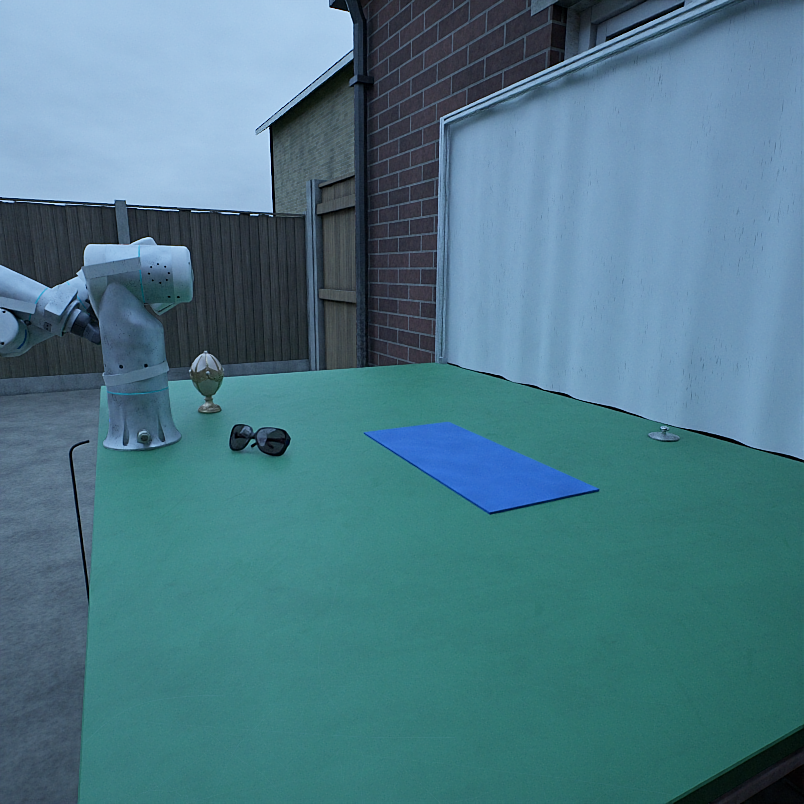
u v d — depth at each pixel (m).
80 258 5.617
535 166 1.838
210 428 1.399
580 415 1.559
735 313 1.310
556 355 1.849
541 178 1.828
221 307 6.334
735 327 1.314
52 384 5.712
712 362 1.368
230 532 0.844
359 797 0.420
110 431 1.239
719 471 1.125
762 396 1.255
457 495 0.992
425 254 2.604
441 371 2.234
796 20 1.138
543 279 1.875
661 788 0.430
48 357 5.654
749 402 1.292
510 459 1.173
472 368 2.272
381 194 2.925
